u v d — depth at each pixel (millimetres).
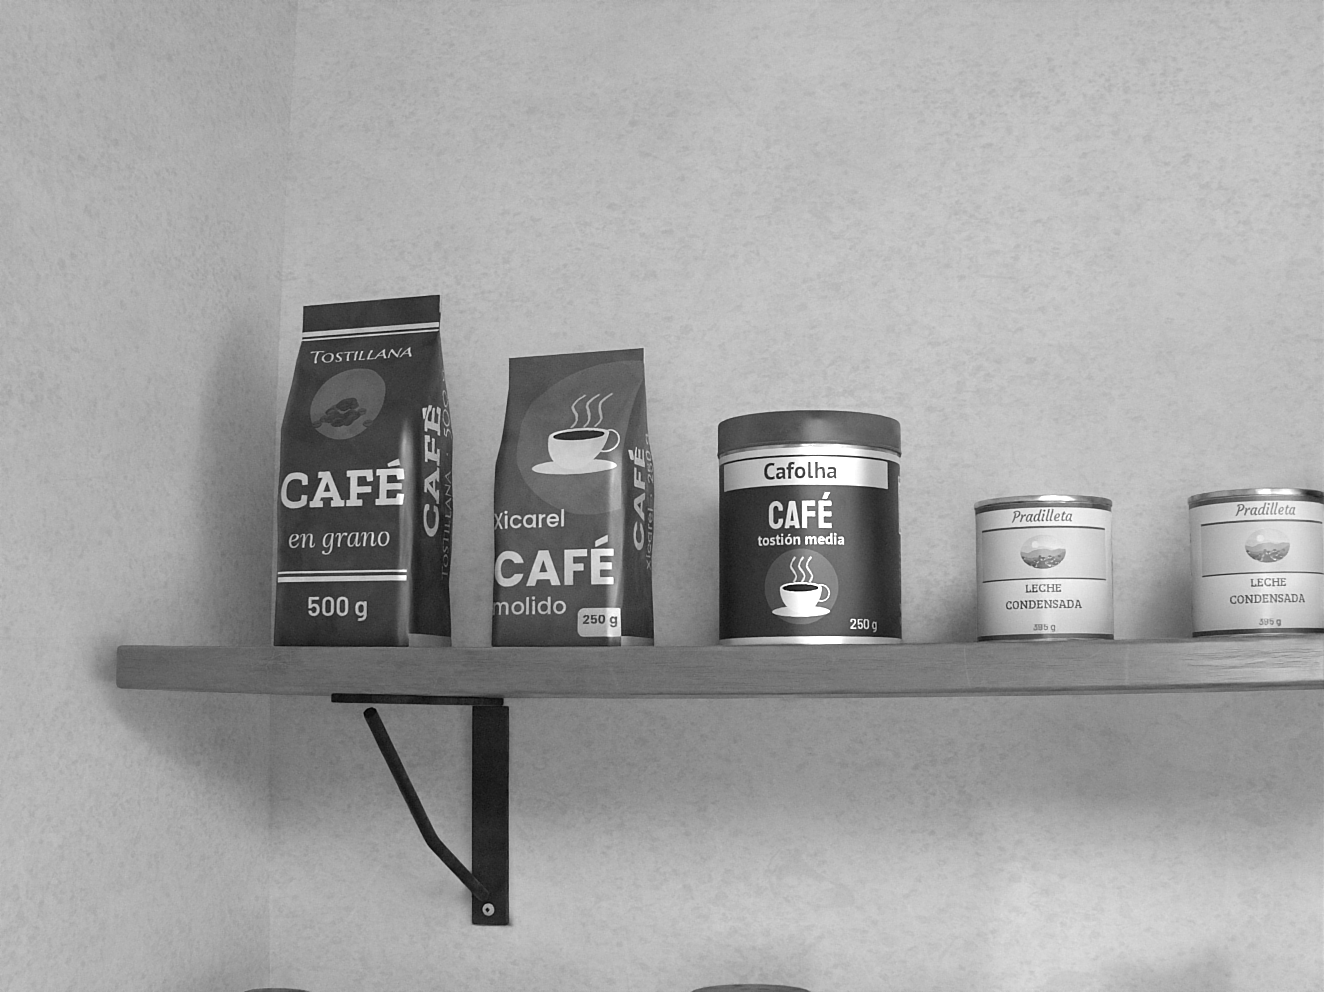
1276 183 1081
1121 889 1053
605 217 1187
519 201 1203
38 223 952
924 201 1135
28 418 941
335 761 1187
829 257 1146
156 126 1076
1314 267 1069
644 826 1130
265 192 1218
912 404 1121
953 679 852
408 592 1018
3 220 920
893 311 1131
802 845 1104
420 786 1170
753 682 875
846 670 865
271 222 1226
